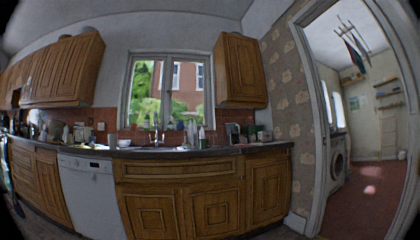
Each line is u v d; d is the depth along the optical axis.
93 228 0.588
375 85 1.691
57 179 0.557
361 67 1.368
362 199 0.842
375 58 1.640
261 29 1.576
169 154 0.866
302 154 1.052
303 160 1.032
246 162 1.028
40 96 0.755
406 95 0.181
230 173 0.980
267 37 1.479
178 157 0.879
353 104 2.562
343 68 2.725
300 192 1.002
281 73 1.319
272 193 1.048
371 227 0.343
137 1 1.435
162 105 1.673
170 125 1.550
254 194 1.003
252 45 1.624
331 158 1.420
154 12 1.709
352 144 2.550
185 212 0.841
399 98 1.078
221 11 1.892
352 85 2.546
